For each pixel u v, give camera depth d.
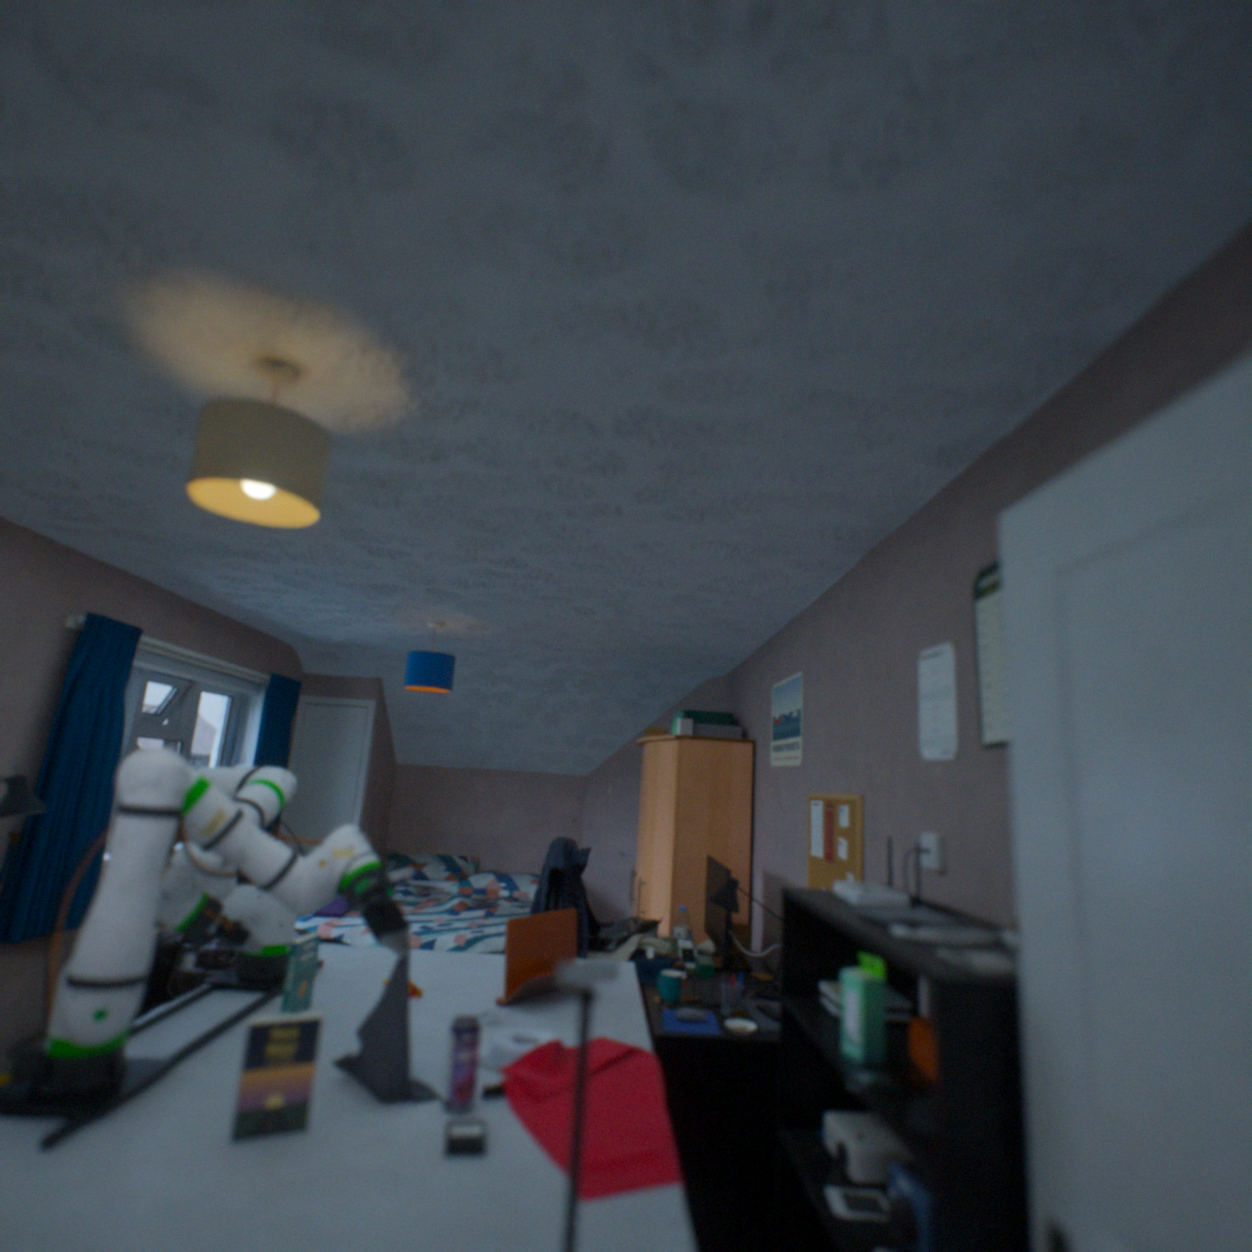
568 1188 0.976
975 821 1.658
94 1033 1.273
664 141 0.955
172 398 1.733
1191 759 0.741
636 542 2.549
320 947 2.695
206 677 4.180
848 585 2.676
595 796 5.930
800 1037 1.802
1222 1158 0.675
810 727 3.048
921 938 1.272
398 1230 1.071
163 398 1.736
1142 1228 0.759
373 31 0.838
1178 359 1.138
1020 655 1.043
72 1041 1.390
